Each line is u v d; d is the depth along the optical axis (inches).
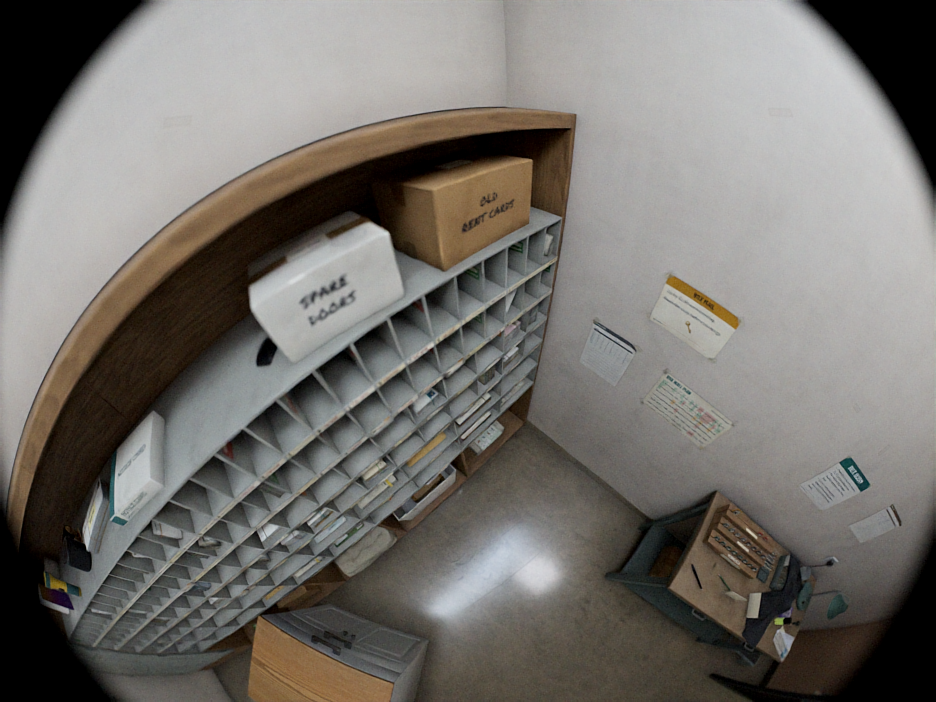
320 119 16.16
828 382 14.81
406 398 32.93
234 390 19.27
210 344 23.14
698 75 10.36
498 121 17.99
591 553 61.91
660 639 41.57
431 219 22.25
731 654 28.66
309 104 14.43
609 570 58.13
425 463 48.00
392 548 65.82
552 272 41.72
